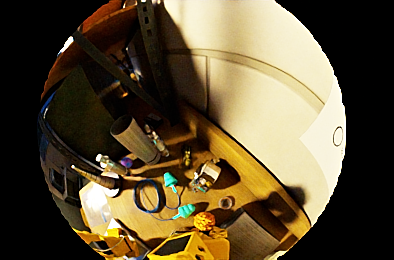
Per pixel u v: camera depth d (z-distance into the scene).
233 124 0.170
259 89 0.093
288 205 0.078
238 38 0.070
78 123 0.160
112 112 0.262
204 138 0.249
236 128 0.169
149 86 0.648
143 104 0.586
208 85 0.173
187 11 0.075
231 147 0.168
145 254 0.074
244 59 0.087
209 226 0.123
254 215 0.140
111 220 0.133
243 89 0.113
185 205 0.169
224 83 0.135
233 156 0.174
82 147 0.199
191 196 0.194
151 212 0.163
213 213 0.164
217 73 0.133
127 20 0.105
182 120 0.321
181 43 0.145
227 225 0.121
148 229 0.138
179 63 0.194
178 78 0.241
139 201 0.186
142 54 0.390
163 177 0.227
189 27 0.103
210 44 0.105
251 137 0.147
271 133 0.108
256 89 0.097
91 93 0.156
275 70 0.064
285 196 0.090
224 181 0.208
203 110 0.233
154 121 0.434
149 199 0.191
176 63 0.204
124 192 0.198
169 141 0.295
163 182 0.219
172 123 0.379
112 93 0.351
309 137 0.054
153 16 0.101
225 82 0.132
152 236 0.126
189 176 0.225
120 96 0.532
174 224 0.152
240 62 0.094
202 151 0.265
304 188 0.064
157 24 0.143
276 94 0.077
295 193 0.084
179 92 0.287
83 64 0.098
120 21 0.089
